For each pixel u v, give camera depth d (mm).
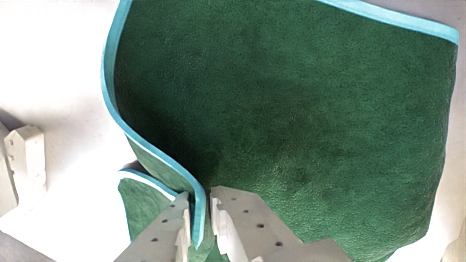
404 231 120
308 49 120
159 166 113
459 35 109
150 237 78
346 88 121
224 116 115
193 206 111
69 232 188
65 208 181
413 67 109
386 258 142
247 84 120
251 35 122
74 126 158
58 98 154
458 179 129
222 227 93
